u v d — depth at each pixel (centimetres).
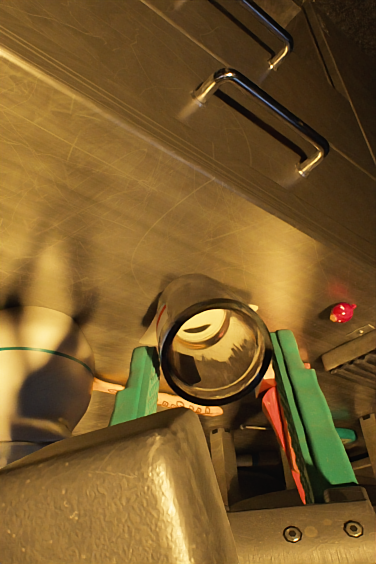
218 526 5.7
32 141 29.7
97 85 29.1
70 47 33.3
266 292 45.2
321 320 50.2
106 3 39.9
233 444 76.5
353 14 114.3
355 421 78.2
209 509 5.5
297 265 42.0
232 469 73.9
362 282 44.8
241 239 38.6
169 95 39.2
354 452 93.8
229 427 76.9
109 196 33.9
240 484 99.6
